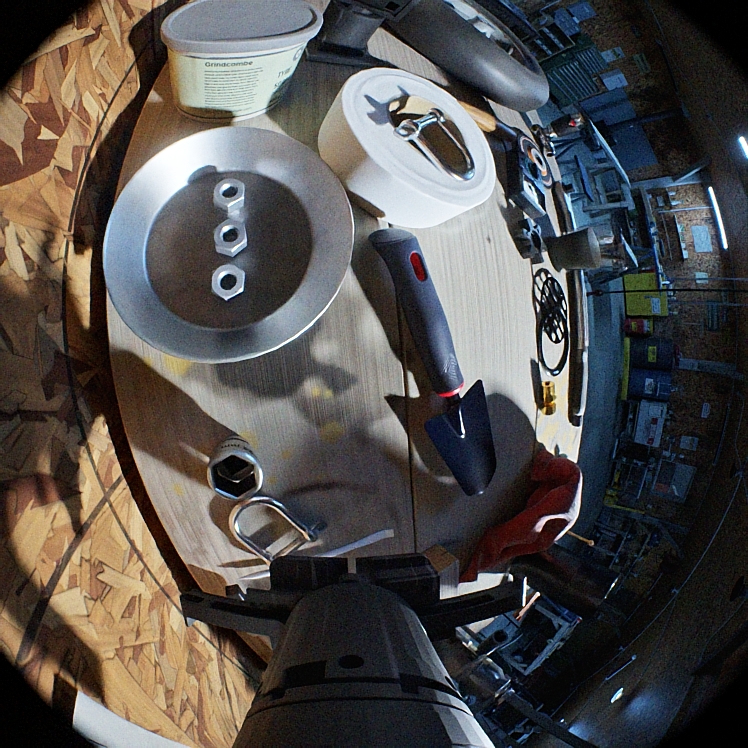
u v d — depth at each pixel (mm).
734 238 1225
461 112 167
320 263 160
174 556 159
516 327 297
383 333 211
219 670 103
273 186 145
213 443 155
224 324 143
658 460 3515
